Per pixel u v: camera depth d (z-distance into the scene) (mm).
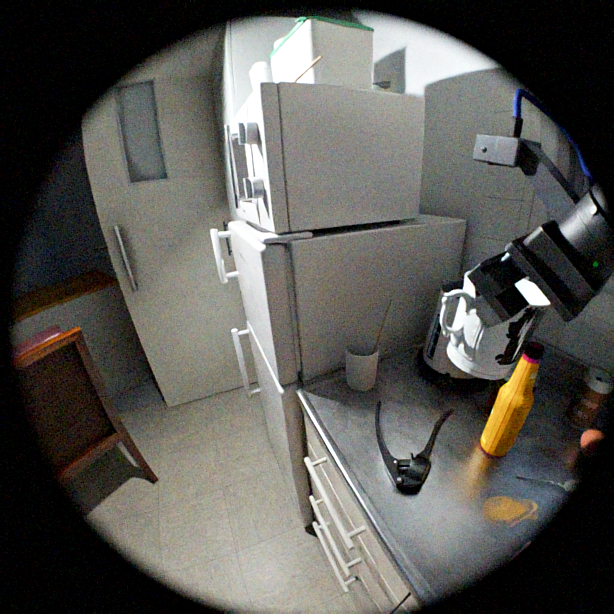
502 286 183
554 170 180
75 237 2545
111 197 1146
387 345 771
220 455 1392
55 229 2420
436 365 625
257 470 1310
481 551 315
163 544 974
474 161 662
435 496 400
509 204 606
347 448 495
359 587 605
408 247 660
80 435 963
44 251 2282
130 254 1280
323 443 517
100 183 1102
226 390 1836
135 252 1286
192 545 983
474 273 196
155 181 1200
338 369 729
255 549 980
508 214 615
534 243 178
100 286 1605
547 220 547
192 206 1316
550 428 486
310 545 992
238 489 1219
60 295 1510
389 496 408
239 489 1219
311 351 664
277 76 582
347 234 578
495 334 235
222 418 1628
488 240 684
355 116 491
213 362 1711
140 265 1320
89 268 2722
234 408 1700
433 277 739
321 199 533
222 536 1024
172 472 1295
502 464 435
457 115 663
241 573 895
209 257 1451
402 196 606
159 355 1546
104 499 1127
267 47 756
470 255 753
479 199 681
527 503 364
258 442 1464
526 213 574
